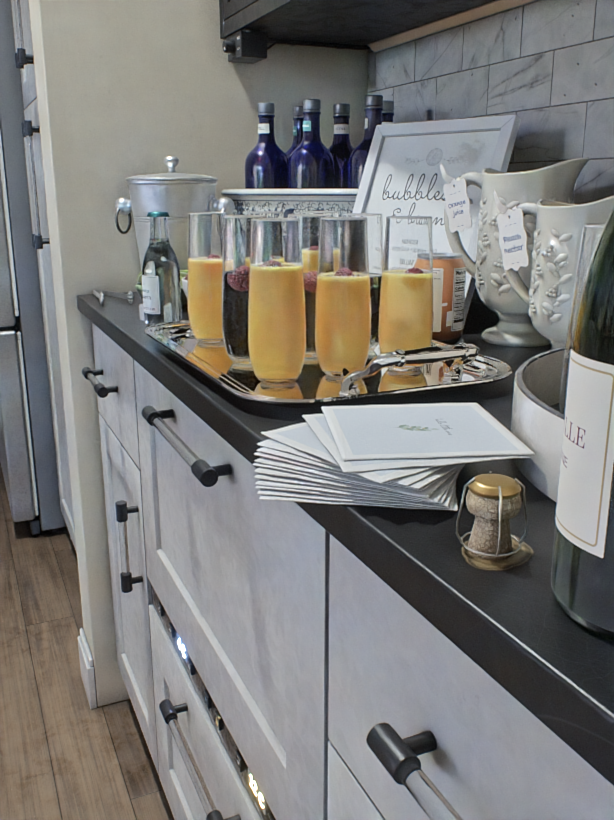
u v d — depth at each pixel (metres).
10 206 2.295
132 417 1.245
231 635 0.884
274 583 0.731
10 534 2.618
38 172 2.125
